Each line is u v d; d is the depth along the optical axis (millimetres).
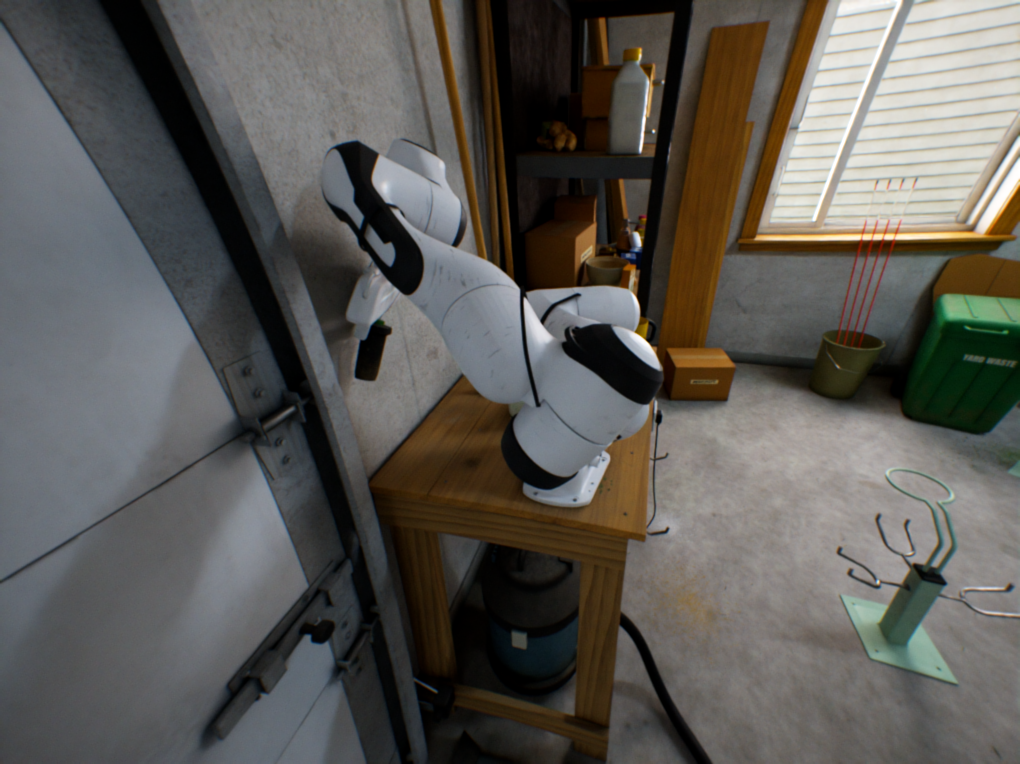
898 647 1507
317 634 686
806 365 3080
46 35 398
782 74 2391
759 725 1309
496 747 1250
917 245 2619
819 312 2902
